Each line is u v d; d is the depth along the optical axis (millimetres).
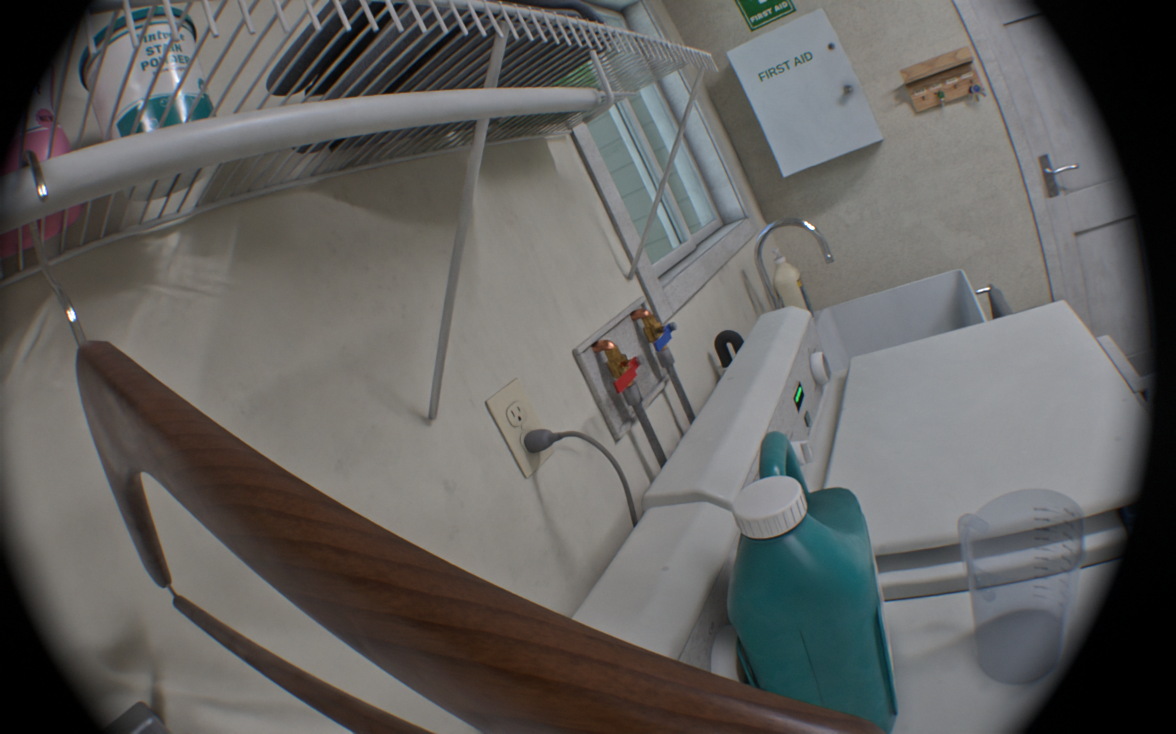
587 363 856
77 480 329
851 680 353
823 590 336
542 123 851
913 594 543
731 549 555
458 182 750
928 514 576
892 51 1467
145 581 352
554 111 445
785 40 1514
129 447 131
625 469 890
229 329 465
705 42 1772
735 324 1419
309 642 447
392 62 392
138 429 113
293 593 88
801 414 915
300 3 591
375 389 578
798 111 1594
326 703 146
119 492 205
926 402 799
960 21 1297
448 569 72
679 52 681
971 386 763
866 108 1480
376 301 604
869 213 1738
